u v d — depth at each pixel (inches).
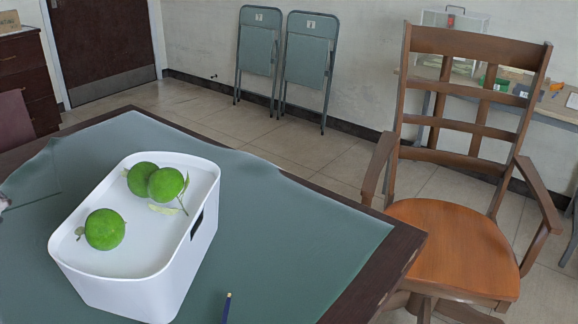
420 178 88.82
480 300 38.56
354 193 83.35
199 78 143.18
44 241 26.35
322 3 96.58
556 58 66.41
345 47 98.05
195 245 22.43
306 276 24.38
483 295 37.06
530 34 67.90
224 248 26.59
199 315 21.48
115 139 41.31
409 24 44.47
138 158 26.35
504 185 47.69
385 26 88.30
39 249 25.56
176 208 21.79
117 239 18.54
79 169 35.58
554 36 65.02
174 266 18.90
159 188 20.23
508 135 47.40
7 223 27.92
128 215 21.69
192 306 22.04
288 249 26.61
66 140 41.09
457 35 45.73
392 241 27.34
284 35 109.21
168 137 41.68
